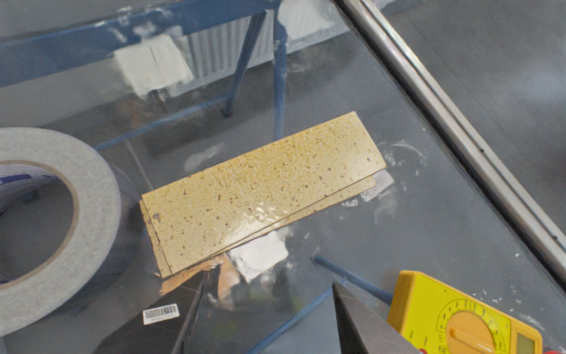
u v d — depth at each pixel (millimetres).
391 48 320
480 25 1652
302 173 216
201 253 183
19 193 202
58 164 174
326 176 220
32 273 153
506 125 1422
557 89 1591
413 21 1546
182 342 98
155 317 101
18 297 149
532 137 1429
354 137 237
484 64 1545
